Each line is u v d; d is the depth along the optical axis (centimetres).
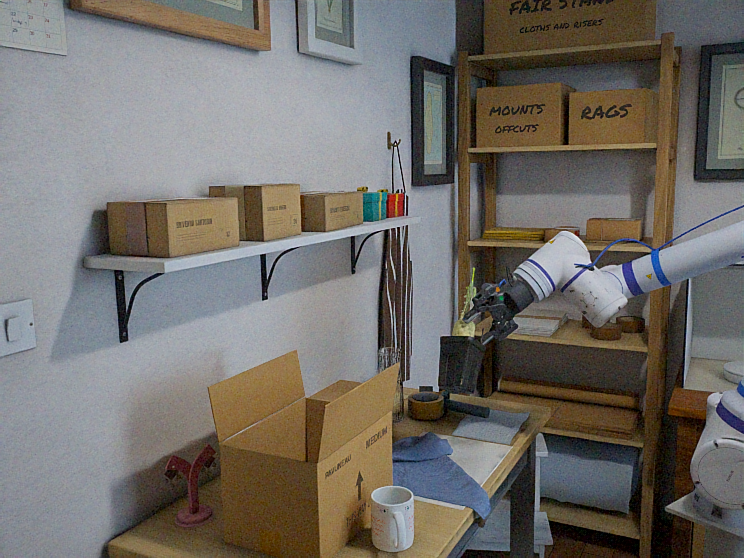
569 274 165.9
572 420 284.5
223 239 138.5
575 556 284.6
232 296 169.6
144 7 134.6
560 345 322.9
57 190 124.4
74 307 129.0
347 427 131.2
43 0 119.5
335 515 130.6
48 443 125.7
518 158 319.1
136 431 144.3
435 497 153.0
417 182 256.7
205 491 158.2
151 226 126.6
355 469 136.7
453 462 168.1
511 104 279.9
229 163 165.8
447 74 273.8
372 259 233.9
